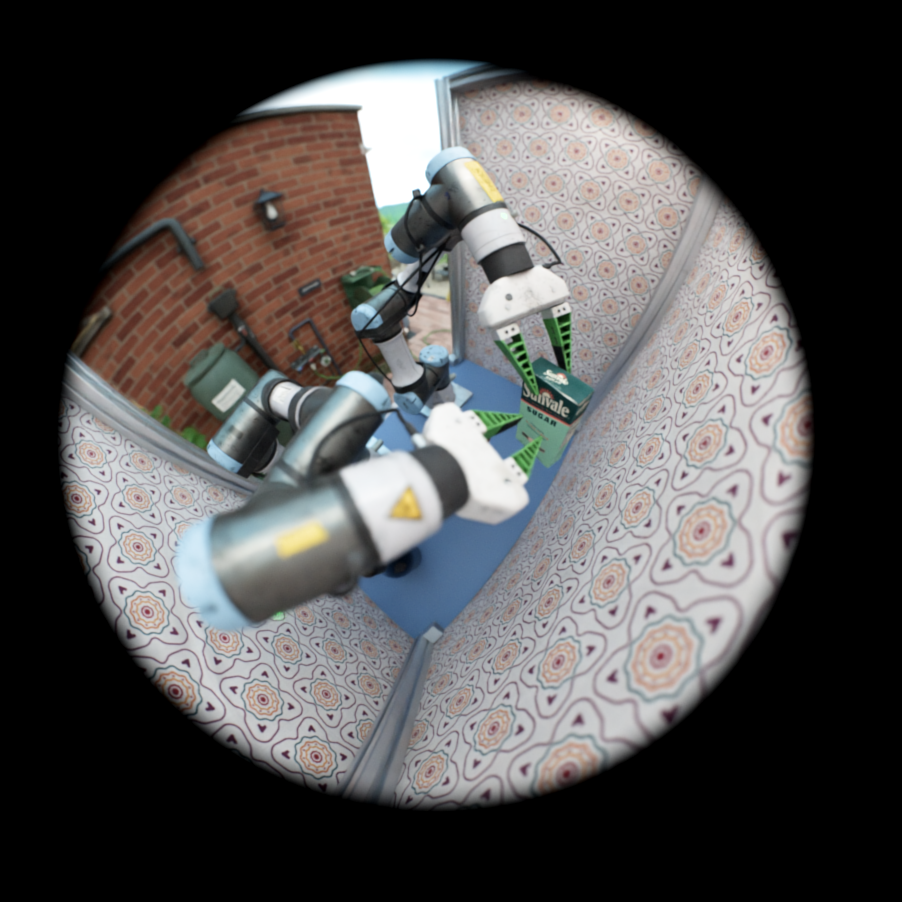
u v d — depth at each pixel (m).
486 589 0.411
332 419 0.160
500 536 0.517
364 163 0.717
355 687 0.160
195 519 0.188
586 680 0.060
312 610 0.262
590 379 0.531
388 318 0.373
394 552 0.098
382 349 0.432
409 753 0.067
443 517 0.125
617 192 0.149
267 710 0.059
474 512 0.146
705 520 0.062
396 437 0.703
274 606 0.057
